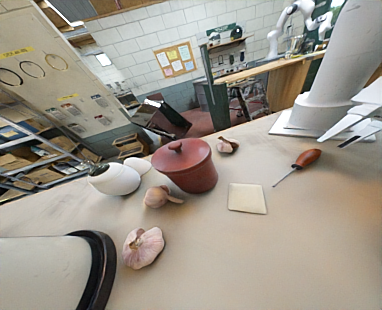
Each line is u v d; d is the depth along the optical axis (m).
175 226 0.199
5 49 1.134
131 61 2.574
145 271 0.161
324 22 1.448
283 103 1.809
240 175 0.251
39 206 0.331
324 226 0.154
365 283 0.114
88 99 1.579
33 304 0.107
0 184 1.547
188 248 0.170
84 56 5.165
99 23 2.115
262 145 0.312
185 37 2.552
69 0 3.211
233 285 0.132
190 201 0.230
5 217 0.328
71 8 3.431
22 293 0.105
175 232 0.192
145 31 2.331
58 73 1.339
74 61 1.311
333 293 0.114
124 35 2.291
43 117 1.561
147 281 0.152
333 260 0.130
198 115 3.079
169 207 0.231
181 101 3.470
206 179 0.209
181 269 0.154
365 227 0.144
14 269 0.110
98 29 2.155
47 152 1.609
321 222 0.158
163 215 0.220
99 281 0.151
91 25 2.103
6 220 0.317
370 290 0.110
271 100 1.965
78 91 1.495
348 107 0.240
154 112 1.531
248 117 1.740
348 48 0.194
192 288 0.138
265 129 0.370
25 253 0.125
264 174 0.239
